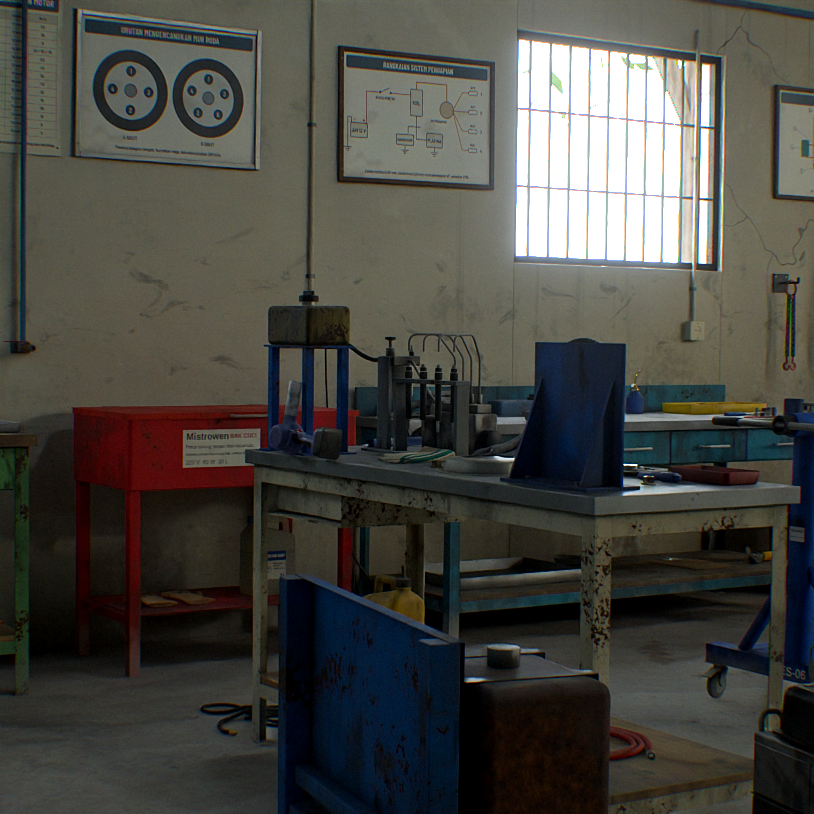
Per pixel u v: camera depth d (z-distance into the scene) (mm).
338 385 4754
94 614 6403
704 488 3804
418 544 5213
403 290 7069
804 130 8243
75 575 6355
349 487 4460
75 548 6350
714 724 5246
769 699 3898
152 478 5853
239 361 6680
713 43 7917
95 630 6408
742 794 3867
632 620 7169
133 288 6427
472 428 4658
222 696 5567
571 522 3669
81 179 6296
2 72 6108
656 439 6924
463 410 4545
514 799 1842
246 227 6669
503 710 1832
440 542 7226
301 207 6795
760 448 7236
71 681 5769
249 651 6363
